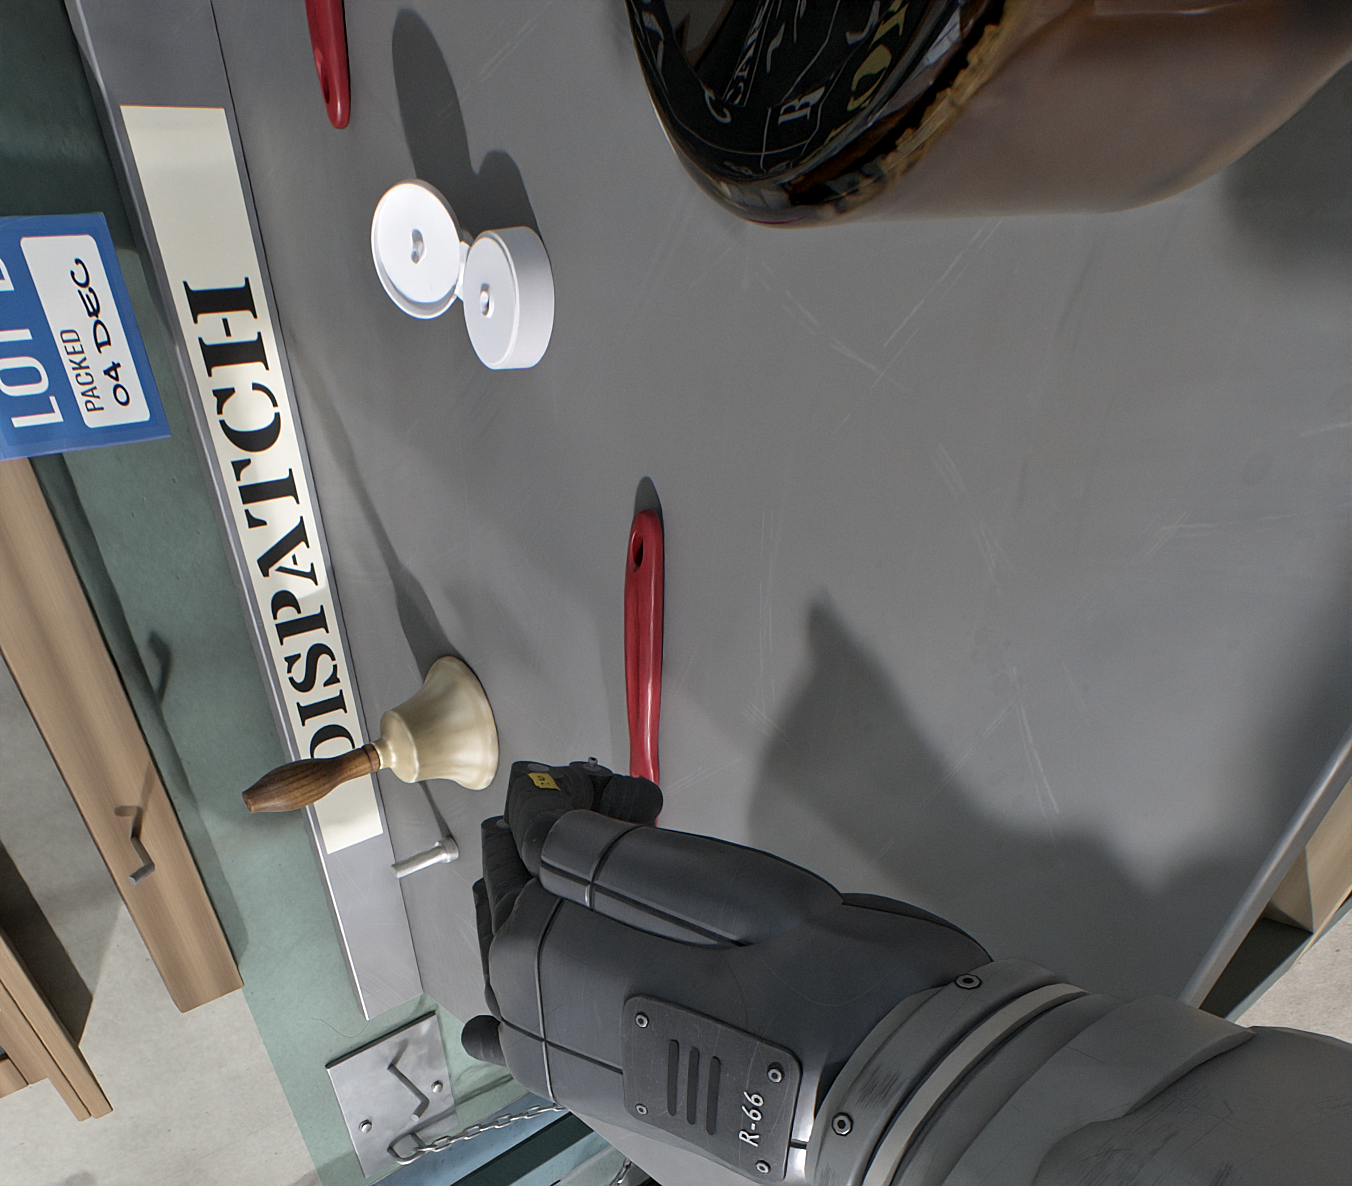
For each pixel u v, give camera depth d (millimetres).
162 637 545
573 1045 180
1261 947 669
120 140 398
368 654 580
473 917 650
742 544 308
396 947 772
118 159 404
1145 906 257
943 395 235
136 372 425
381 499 478
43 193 411
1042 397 218
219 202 430
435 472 428
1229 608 208
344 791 654
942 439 240
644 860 154
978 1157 110
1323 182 166
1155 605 220
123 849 580
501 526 408
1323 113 162
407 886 727
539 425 358
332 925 749
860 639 289
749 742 350
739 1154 162
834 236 237
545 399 349
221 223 435
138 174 408
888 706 293
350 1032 831
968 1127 114
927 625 269
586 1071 183
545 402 349
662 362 298
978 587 251
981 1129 113
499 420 375
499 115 303
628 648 363
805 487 279
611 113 271
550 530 383
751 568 310
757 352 270
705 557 323
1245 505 197
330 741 625
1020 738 263
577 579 384
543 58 280
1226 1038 106
